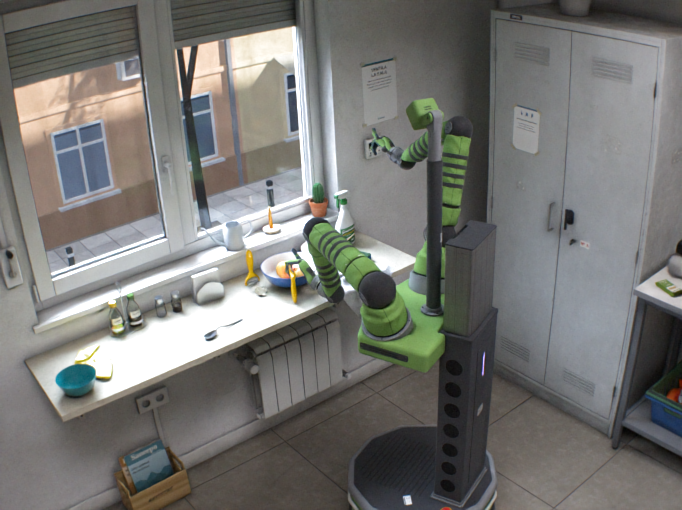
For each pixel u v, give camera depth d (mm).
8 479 2803
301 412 3784
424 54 3523
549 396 3702
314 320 3513
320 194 3417
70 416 2405
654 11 3027
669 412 3104
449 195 2671
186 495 3249
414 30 3430
